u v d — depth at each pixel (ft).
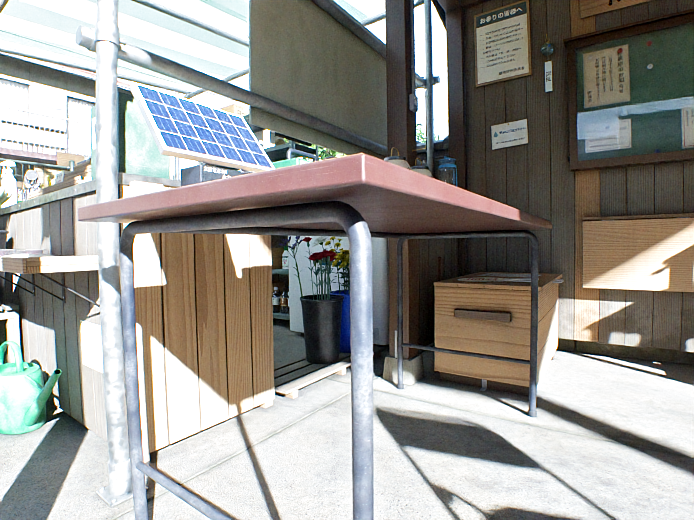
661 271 5.949
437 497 3.094
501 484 3.237
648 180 6.176
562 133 6.903
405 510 2.945
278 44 4.983
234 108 10.982
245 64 12.126
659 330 6.153
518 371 5.107
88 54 10.375
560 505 2.922
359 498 1.385
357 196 1.393
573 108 6.571
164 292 3.760
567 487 3.146
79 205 3.980
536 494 3.077
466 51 7.859
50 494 3.076
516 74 7.279
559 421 4.381
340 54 6.119
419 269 6.440
